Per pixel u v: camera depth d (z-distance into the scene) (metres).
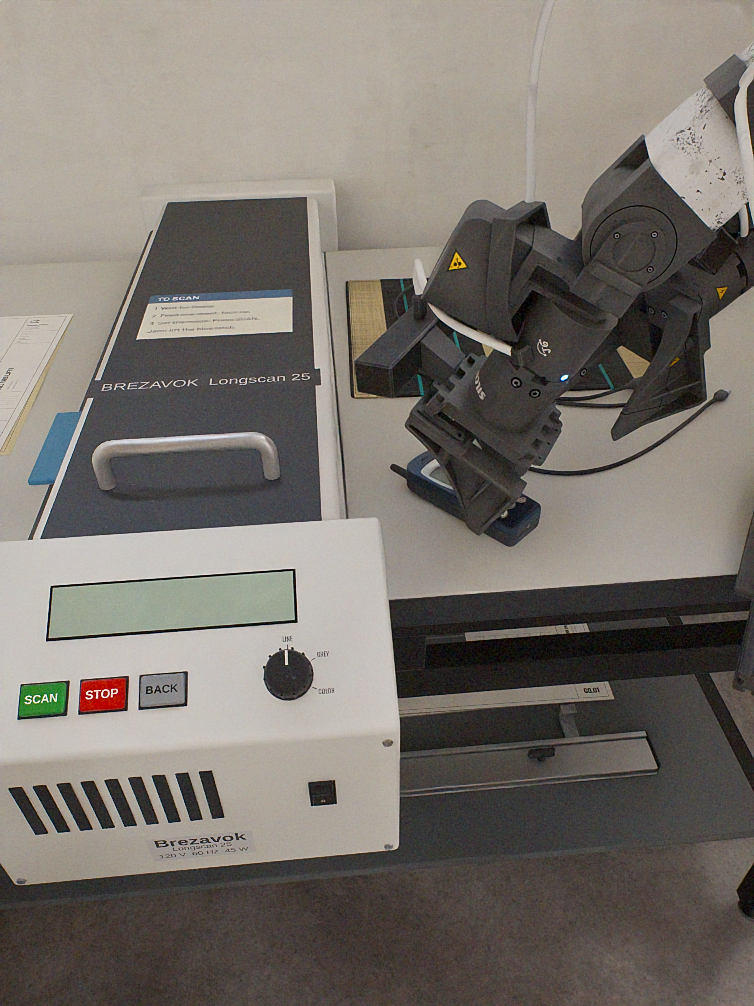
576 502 0.664
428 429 0.557
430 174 1.137
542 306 0.490
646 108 1.107
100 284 1.030
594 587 0.588
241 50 1.015
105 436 0.610
